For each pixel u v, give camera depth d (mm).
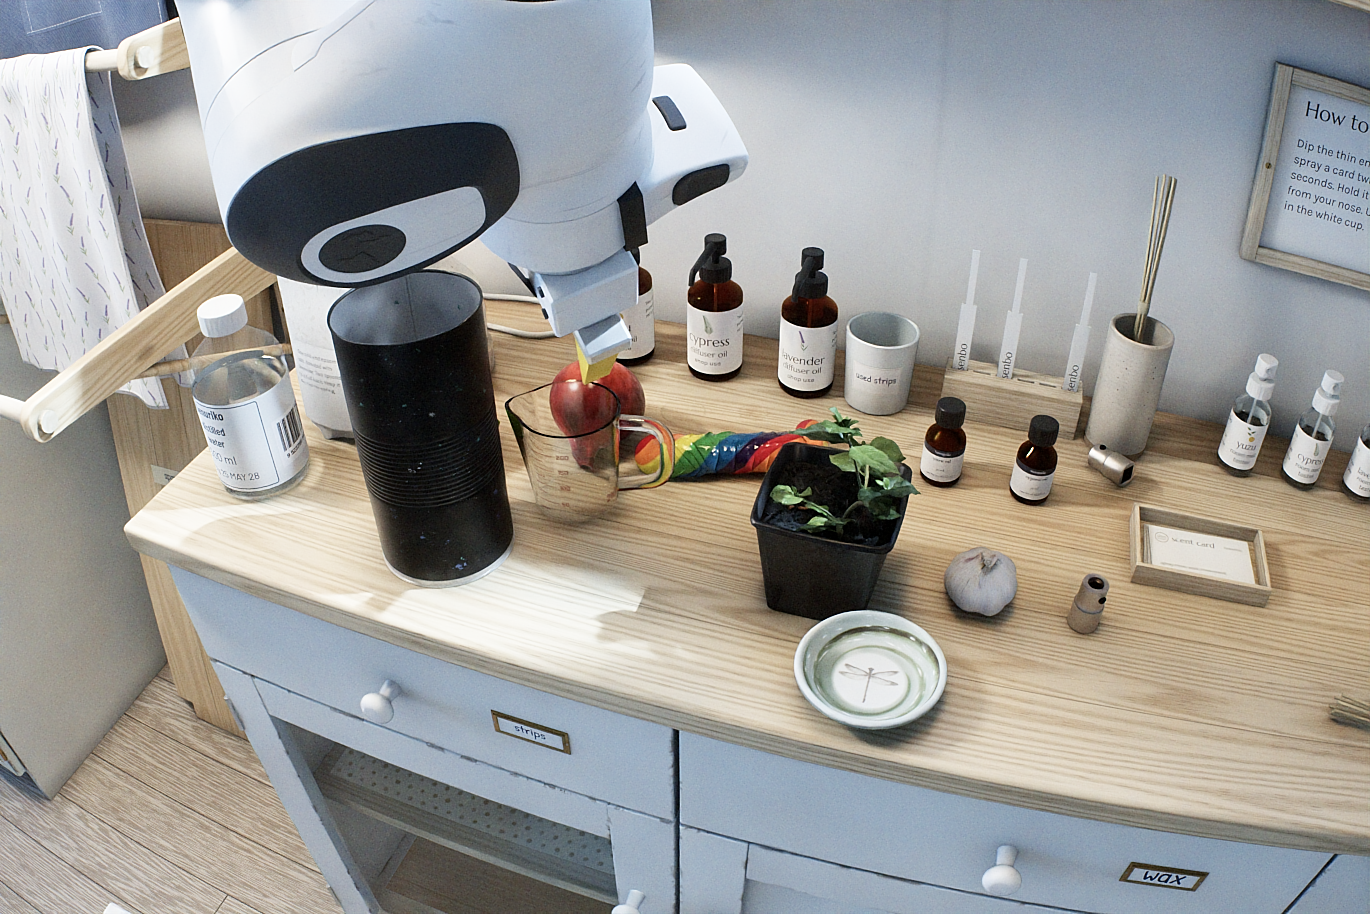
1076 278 815
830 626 627
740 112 847
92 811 1414
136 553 1588
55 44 953
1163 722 562
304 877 1345
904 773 569
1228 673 587
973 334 886
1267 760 524
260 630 783
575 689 635
